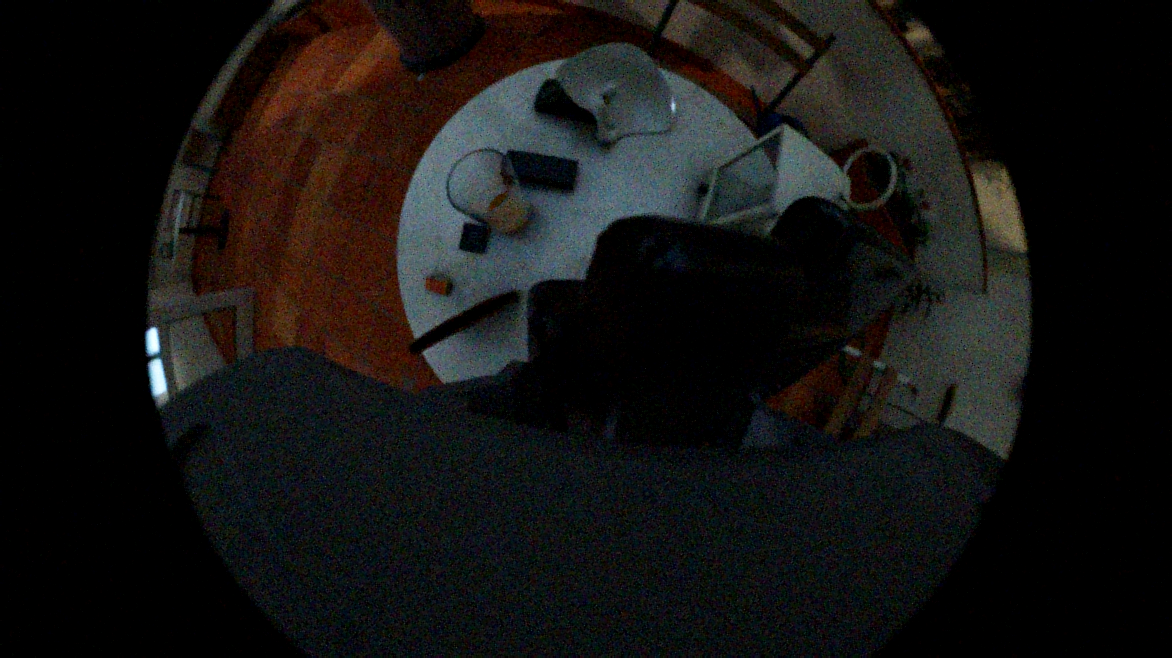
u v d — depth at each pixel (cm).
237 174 64.7
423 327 35.5
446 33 67.7
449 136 31.7
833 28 28.5
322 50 61.6
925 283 93.6
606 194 35.2
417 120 90.9
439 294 35.1
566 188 34.3
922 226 69.1
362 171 91.3
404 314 104.3
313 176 86.2
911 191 61.8
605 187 35.0
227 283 79.8
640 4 69.2
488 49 87.5
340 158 87.7
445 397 5.5
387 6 34.1
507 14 83.2
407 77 84.8
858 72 38.3
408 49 67.2
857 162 71.3
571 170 31.9
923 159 40.4
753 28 33.2
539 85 31.6
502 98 31.5
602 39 91.6
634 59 25.9
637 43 93.2
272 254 88.0
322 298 97.9
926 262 82.8
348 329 102.0
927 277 89.6
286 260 90.8
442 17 56.8
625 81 28.8
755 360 5.1
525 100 31.9
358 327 102.5
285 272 91.7
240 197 71.6
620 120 32.5
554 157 31.5
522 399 7.5
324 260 95.3
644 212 36.0
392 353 106.2
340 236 94.9
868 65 30.8
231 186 64.6
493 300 24.1
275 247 87.8
